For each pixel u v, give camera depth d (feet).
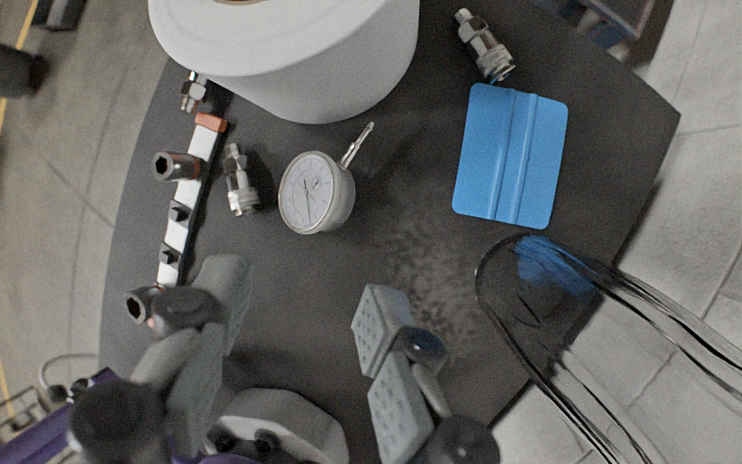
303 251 0.769
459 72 0.641
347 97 0.551
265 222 0.771
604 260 0.661
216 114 0.740
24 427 5.812
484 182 0.661
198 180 0.743
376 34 0.384
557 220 0.665
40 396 6.826
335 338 0.800
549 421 0.901
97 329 5.336
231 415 0.729
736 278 0.494
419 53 0.645
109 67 4.212
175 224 0.786
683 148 0.864
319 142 0.716
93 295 5.162
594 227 0.652
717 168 0.670
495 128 0.636
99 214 4.753
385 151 0.698
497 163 0.644
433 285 0.736
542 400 1.003
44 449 0.436
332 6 0.333
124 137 4.384
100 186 4.643
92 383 0.620
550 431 0.866
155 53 4.041
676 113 0.560
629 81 0.573
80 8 4.101
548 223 0.670
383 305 0.247
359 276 0.759
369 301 0.262
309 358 0.824
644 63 1.340
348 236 0.745
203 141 0.731
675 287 0.694
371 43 0.399
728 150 0.635
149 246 0.846
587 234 0.658
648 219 0.940
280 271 0.788
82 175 4.688
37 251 5.364
